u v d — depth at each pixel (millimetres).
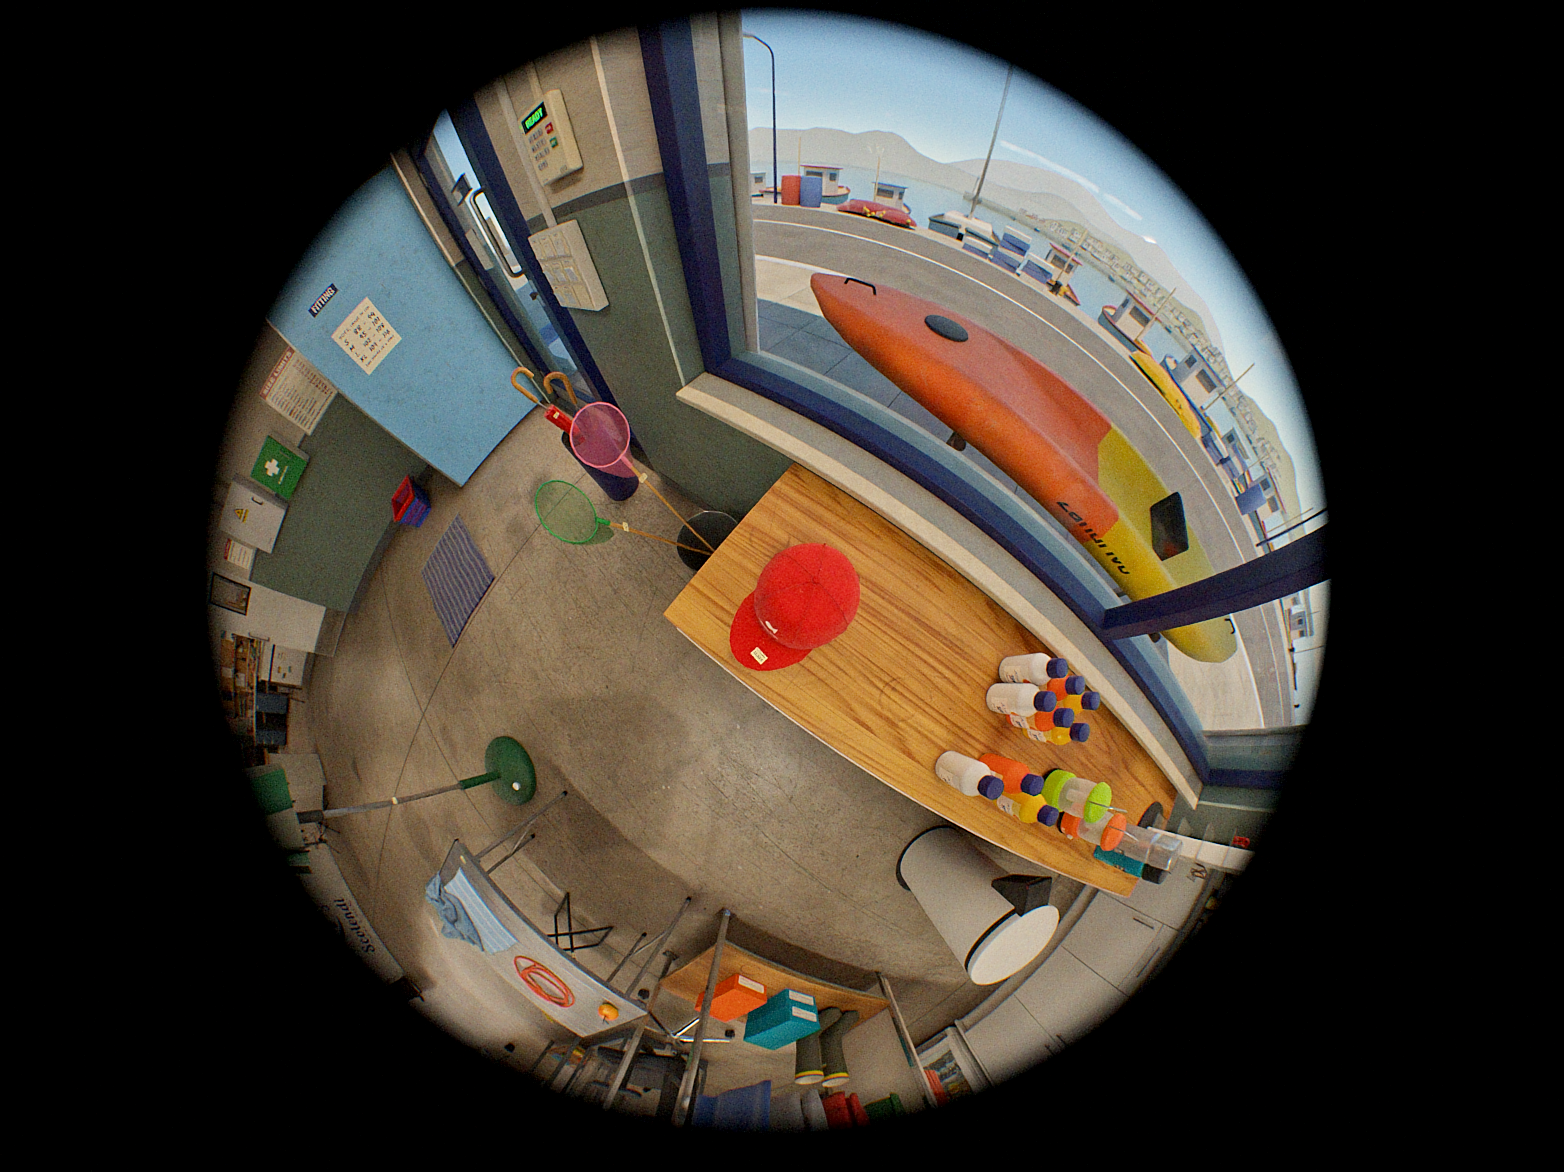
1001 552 510
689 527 996
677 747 1142
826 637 471
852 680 510
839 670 516
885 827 999
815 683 510
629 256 347
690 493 1383
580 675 1237
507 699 1189
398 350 670
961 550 513
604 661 1258
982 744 455
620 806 1048
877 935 783
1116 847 229
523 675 1232
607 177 189
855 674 513
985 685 491
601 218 273
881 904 855
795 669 519
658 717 1183
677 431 906
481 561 1429
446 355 980
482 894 346
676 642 1283
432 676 1206
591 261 382
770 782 1092
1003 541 503
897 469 570
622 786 1080
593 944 711
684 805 1059
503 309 1006
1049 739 373
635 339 583
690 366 632
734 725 1171
